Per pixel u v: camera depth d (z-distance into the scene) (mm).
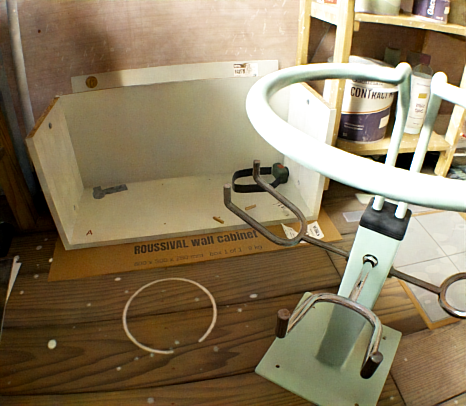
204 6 856
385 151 904
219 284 690
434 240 775
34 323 601
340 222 841
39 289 668
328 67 196
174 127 874
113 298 658
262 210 848
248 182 946
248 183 942
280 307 644
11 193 748
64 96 765
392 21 680
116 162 902
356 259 399
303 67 190
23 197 763
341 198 920
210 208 855
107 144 865
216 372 540
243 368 546
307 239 455
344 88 769
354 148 895
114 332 597
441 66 1078
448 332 577
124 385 516
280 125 123
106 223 810
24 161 814
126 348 572
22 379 507
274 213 839
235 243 778
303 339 581
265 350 572
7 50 807
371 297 416
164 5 835
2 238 732
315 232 795
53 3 765
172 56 927
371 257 380
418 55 934
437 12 721
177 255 748
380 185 100
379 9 699
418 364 532
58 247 764
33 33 799
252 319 624
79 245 756
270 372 533
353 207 889
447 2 705
